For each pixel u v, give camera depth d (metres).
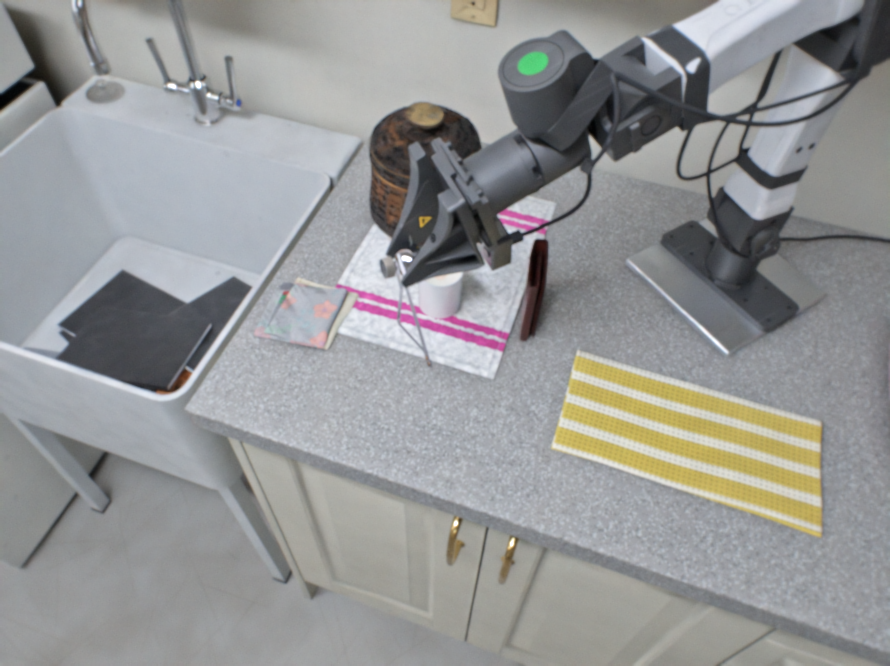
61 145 1.281
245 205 1.284
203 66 1.245
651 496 0.765
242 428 0.807
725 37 0.570
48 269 1.323
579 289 0.948
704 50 0.568
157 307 1.349
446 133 0.904
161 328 1.270
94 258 1.429
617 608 0.949
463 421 0.818
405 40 1.063
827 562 0.724
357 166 1.096
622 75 0.536
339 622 1.540
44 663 1.479
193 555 1.624
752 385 0.857
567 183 1.081
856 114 0.918
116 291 1.372
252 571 1.604
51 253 1.320
